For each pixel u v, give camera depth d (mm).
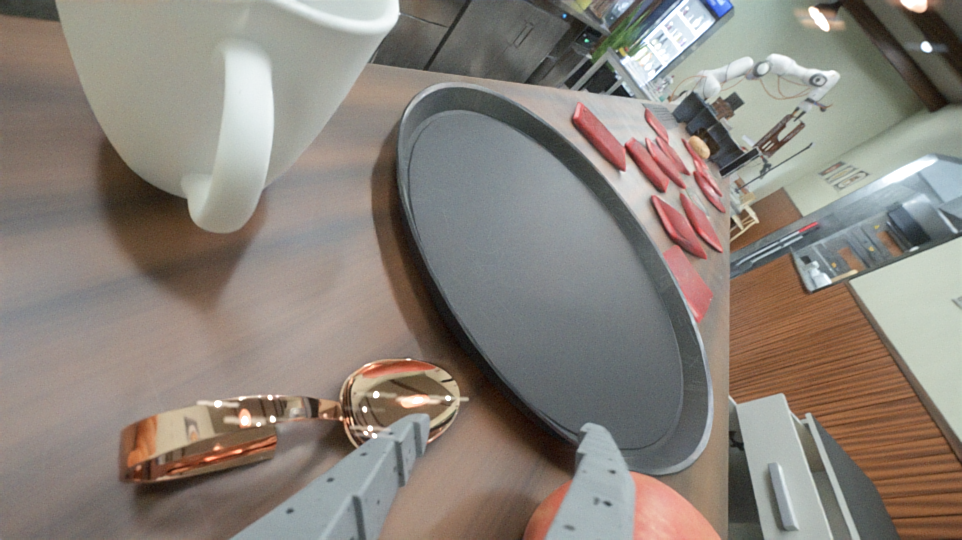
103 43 99
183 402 123
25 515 94
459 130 326
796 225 4773
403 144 251
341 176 218
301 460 136
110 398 113
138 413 115
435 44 2057
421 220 235
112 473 106
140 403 117
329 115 144
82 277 123
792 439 1112
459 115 340
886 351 2108
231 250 158
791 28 5869
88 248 128
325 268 181
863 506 1098
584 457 88
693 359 373
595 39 3440
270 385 142
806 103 2829
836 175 5293
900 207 4161
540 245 313
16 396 102
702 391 340
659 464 244
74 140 142
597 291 336
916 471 1505
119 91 110
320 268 180
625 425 261
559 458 214
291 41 100
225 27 93
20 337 108
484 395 203
